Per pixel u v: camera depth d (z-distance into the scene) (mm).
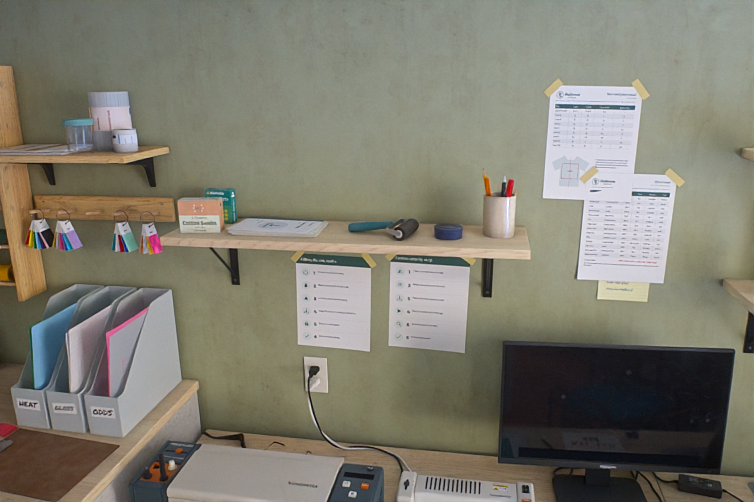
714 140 1441
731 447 1636
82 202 1771
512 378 1478
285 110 1609
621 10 1404
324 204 1659
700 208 1488
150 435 1610
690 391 1428
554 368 1460
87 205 1771
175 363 1837
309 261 1711
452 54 1497
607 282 1578
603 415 1466
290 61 1573
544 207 1556
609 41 1426
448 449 1792
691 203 1489
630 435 1466
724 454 1645
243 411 1885
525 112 1503
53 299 1754
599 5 1409
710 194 1475
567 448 1493
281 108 1610
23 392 1595
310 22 1537
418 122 1556
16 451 1508
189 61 1620
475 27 1471
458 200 1591
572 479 1617
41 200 1795
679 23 1389
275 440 1839
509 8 1446
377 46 1524
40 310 1923
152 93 1663
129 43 1636
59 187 1793
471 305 1661
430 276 1659
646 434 1461
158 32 1614
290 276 1734
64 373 1649
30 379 1671
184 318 1834
